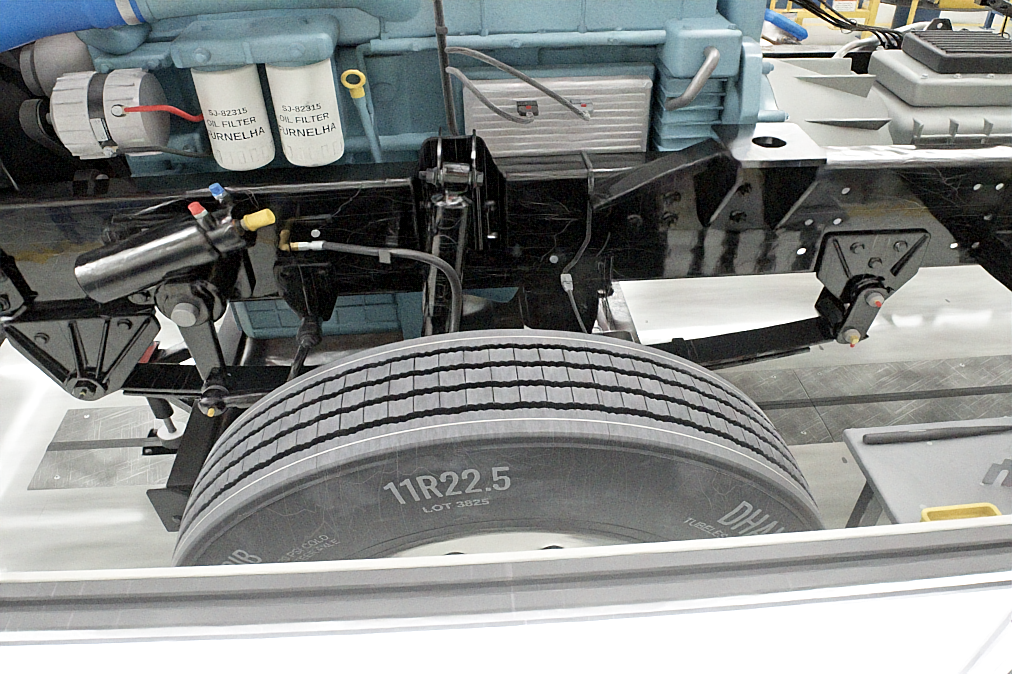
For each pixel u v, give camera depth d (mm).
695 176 1545
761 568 386
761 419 1246
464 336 1153
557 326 1773
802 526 1171
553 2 1434
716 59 1391
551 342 1145
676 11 1462
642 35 1466
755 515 1123
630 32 1466
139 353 1693
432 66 1606
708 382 1221
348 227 1575
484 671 465
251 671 449
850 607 384
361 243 1603
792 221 1649
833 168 1570
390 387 1076
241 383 1837
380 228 1583
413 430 1005
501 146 1598
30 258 1558
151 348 2333
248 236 1462
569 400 1042
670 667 478
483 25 1436
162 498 1798
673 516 1100
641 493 1060
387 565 383
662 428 1047
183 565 1124
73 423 2618
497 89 1523
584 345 1153
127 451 2510
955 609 457
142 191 1497
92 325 1631
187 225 1423
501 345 1137
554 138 1604
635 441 1017
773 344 1882
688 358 1879
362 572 380
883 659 496
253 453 1099
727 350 1893
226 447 1184
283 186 1508
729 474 1070
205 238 1425
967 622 471
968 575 373
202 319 1513
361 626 364
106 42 1392
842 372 2797
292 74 1352
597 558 386
